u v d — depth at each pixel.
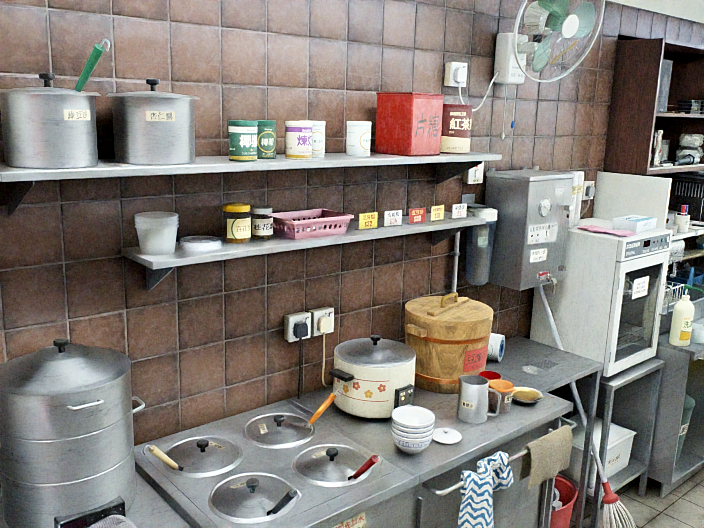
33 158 1.452
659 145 3.302
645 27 3.396
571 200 2.990
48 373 1.491
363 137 2.110
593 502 3.012
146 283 1.894
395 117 2.197
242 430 2.072
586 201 3.339
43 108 1.433
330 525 1.665
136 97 1.583
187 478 1.804
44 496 1.490
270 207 1.988
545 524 2.488
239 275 2.095
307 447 1.987
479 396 2.151
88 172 1.488
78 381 1.490
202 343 2.054
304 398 2.318
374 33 2.265
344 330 2.431
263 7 1.975
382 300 2.529
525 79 2.842
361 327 2.484
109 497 1.564
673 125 3.766
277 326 2.229
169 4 1.794
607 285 2.851
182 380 2.033
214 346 2.084
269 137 1.884
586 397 3.529
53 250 1.716
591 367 2.791
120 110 1.606
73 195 1.723
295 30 2.061
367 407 2.140
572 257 2.961
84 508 1.524
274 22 2.009
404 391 2.148
